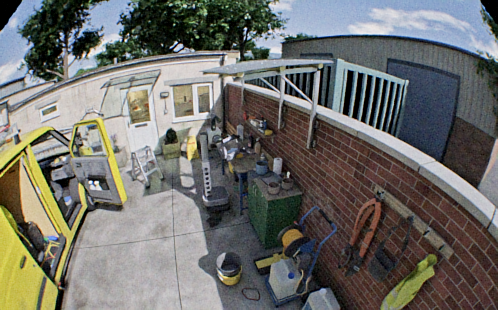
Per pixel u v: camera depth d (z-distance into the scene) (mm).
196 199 3825
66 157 2622
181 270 2466
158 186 4180
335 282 1998
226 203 3499
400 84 3452
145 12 5215
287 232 1759
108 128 4707
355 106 3408
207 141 3011
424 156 1069
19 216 1541
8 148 1131
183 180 4408
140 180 4379
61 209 2329
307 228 2495
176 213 3456
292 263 1922
